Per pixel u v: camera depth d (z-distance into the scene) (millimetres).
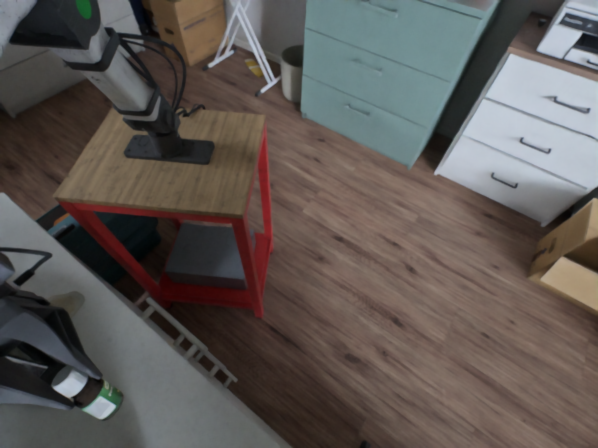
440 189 1653
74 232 844
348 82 1552
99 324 503
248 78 2169
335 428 1053
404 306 1294
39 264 276
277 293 1310
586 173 1250
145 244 1336
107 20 2003
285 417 1066
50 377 444
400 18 1218
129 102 526
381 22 1269
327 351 1188
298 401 1094
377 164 1742
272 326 1234
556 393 1131
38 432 422
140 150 715
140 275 986
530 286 1360
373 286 1339
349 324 1247
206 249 1134
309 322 1247
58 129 1830
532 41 1145
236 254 1126
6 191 1568
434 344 1213
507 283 1365
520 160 1381
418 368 1164
